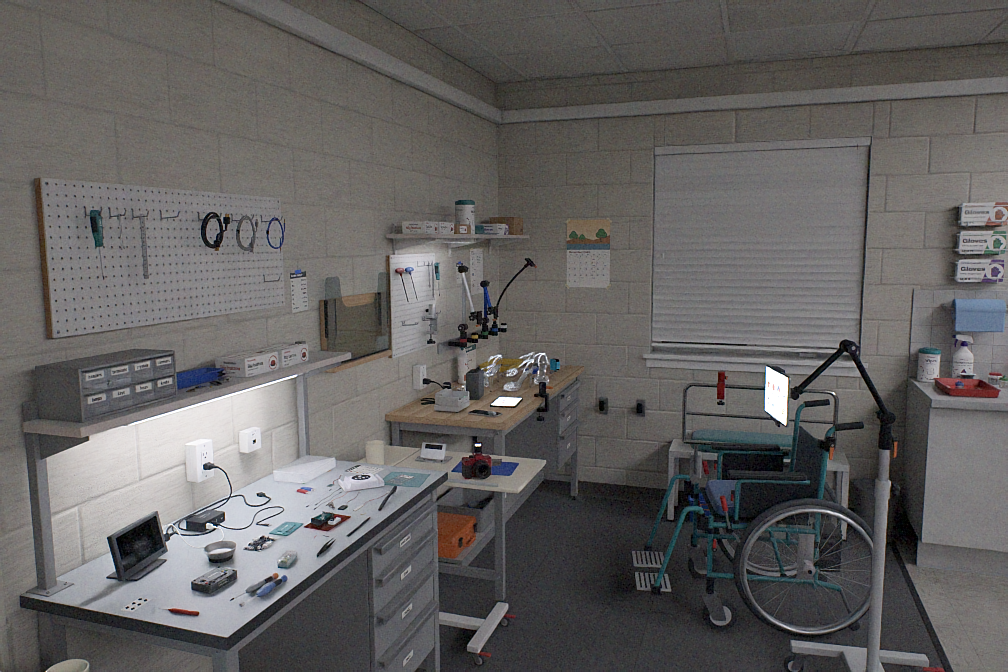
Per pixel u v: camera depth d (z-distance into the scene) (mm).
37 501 1757
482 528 3879
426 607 2622
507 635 3205
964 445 3661
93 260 1903
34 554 1801
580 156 4697
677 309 4640
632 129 4572
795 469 3553
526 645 3125
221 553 1923
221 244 2357
